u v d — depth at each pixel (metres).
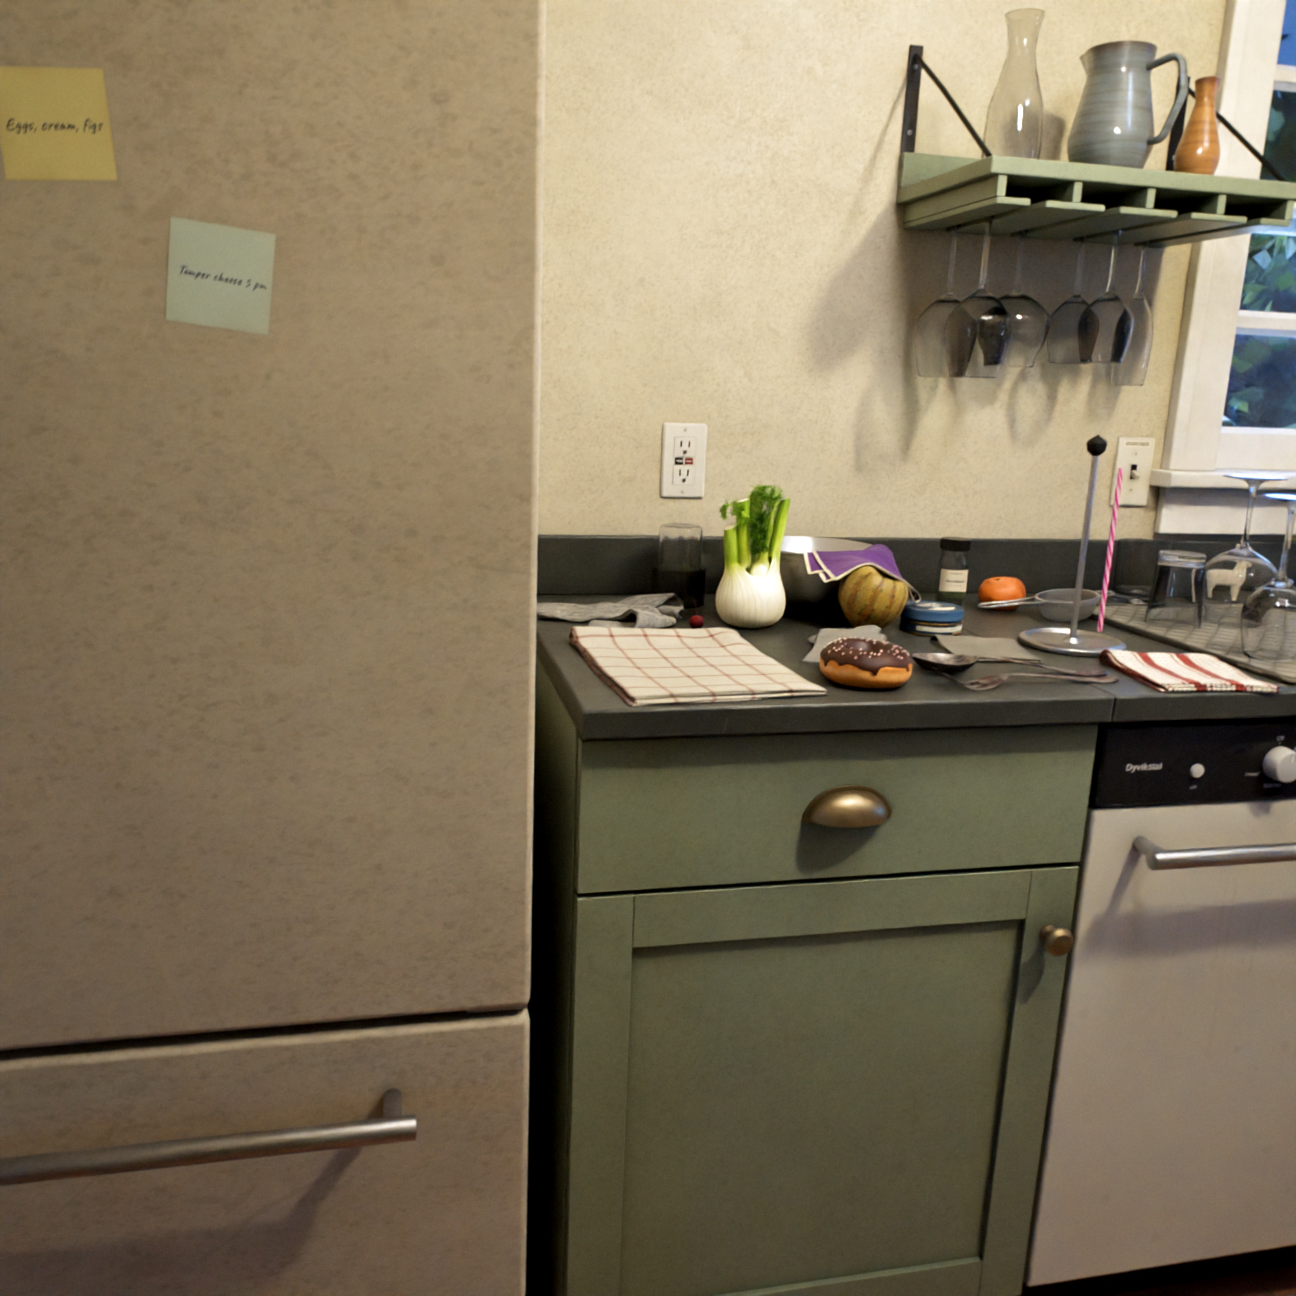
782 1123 1.323
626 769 1.167
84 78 0.821
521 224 0.911
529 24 0.878
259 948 1.003
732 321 1.704
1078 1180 1.437
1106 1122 1.425
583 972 1.210
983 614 1.697
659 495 1.742
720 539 1.757
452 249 0.904
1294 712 1.314
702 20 1.596
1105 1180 1.448
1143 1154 1.452
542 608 1.554
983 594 1.729
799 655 1.388
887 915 1.279
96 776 0.938
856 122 1.677
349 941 1.021
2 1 0.800
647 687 1.183
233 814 0.970
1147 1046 1.411
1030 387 1.837
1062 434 1.869
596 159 1.608
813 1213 1.364
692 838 1.202
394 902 1.021
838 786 1.226
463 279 0.911
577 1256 1.293
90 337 0.861
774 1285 1.376
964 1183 1.405
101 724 0.929
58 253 0.843
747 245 1.683
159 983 0.991
